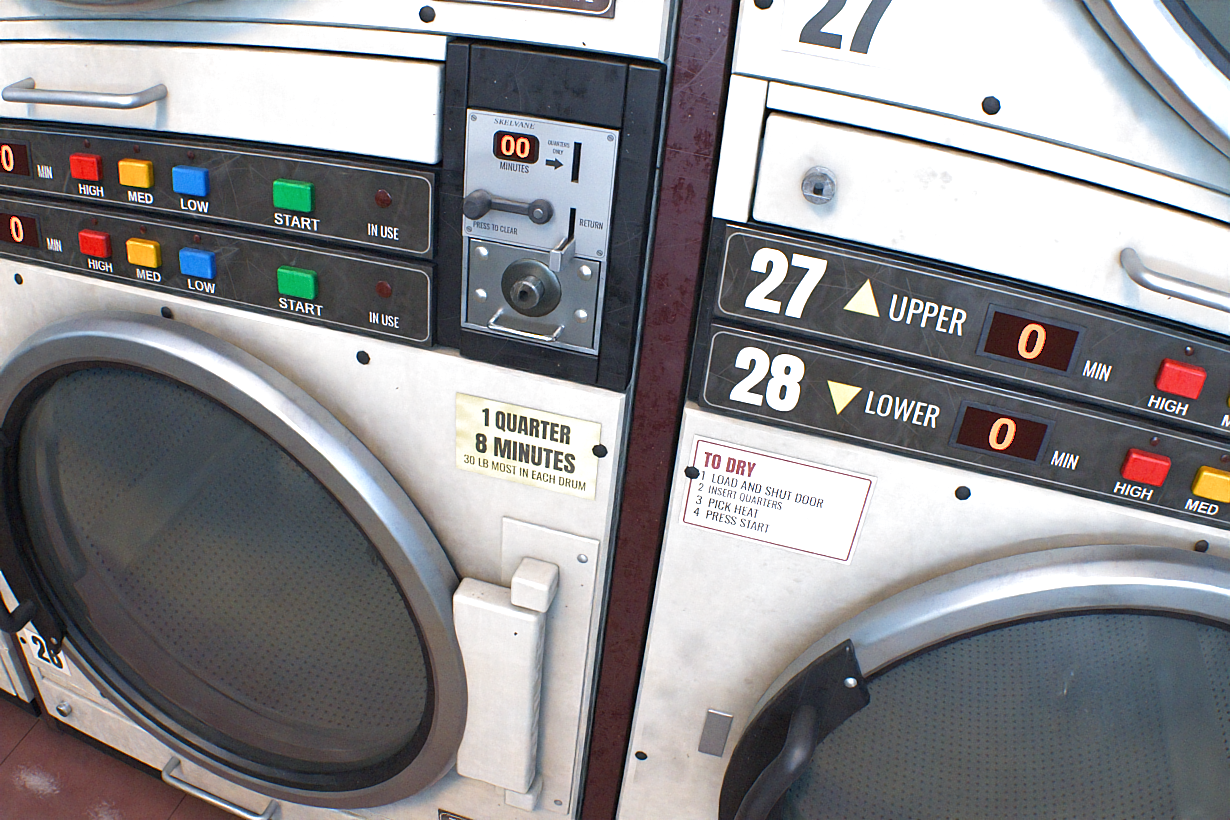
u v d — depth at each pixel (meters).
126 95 0.657
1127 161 0.531
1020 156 0.551
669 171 0.634
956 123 0.554
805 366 0.660
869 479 0.688
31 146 0.757
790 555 0.741
